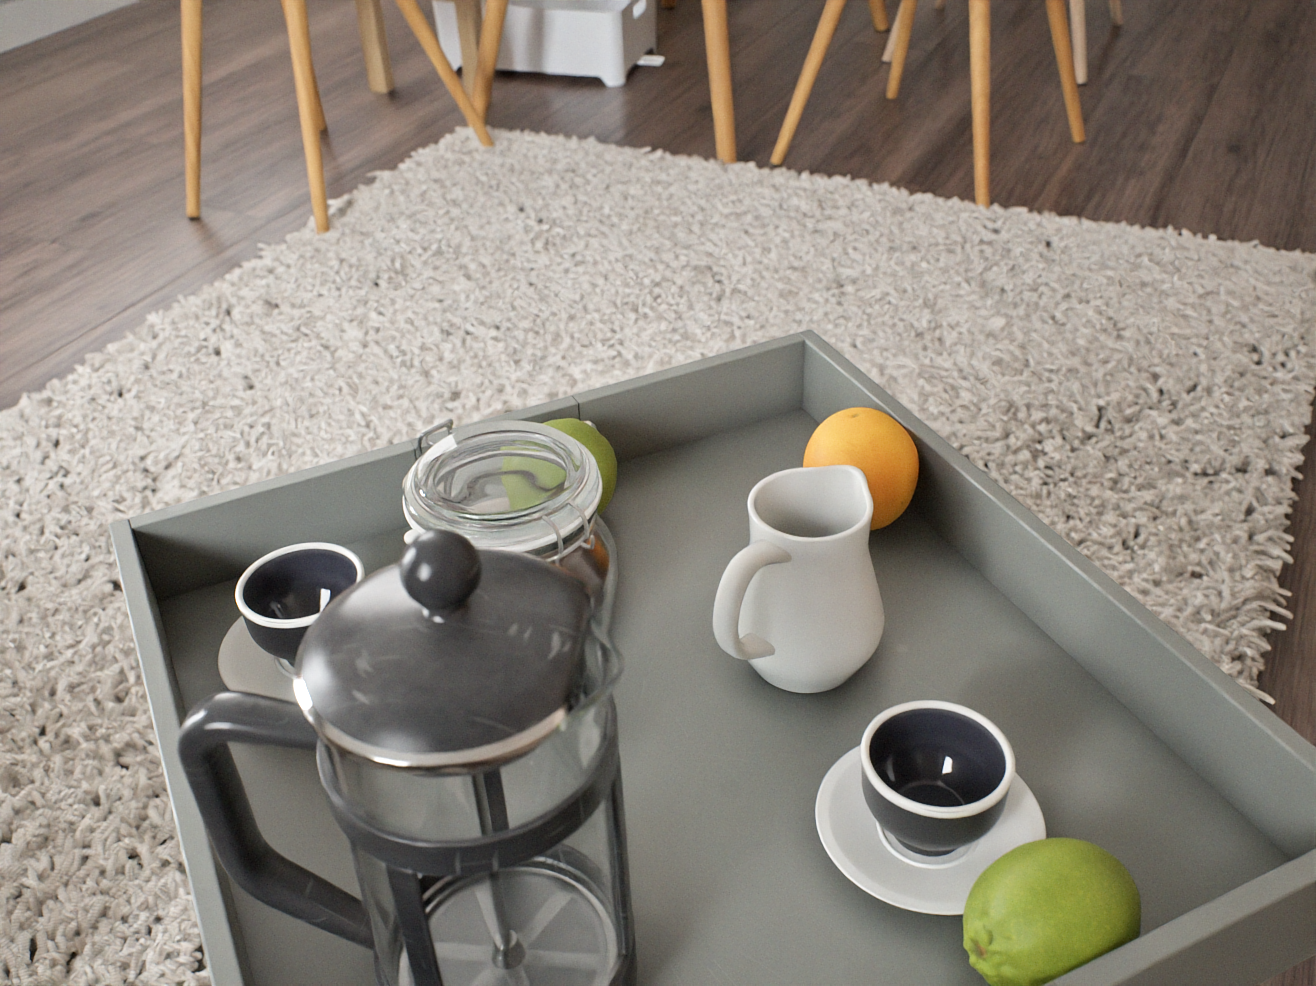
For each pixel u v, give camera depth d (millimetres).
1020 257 1956
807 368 830
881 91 2608
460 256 2017
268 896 491
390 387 1715
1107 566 1374
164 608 713
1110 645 626
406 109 2621
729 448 818
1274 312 1784
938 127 2443
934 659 660
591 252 2011
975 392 1650
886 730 561
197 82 2133
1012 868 487
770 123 2489
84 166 2437
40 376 1816
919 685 646
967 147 2360
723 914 543
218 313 1900
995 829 561
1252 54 2707
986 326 1797
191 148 2172
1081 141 2351
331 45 2975
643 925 540
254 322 1876
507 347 1788
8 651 1322
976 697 638
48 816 1146
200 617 706
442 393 1705
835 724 627
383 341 1826
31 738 1227
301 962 531
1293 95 2510
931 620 683
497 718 381
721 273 1956
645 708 640
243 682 645
